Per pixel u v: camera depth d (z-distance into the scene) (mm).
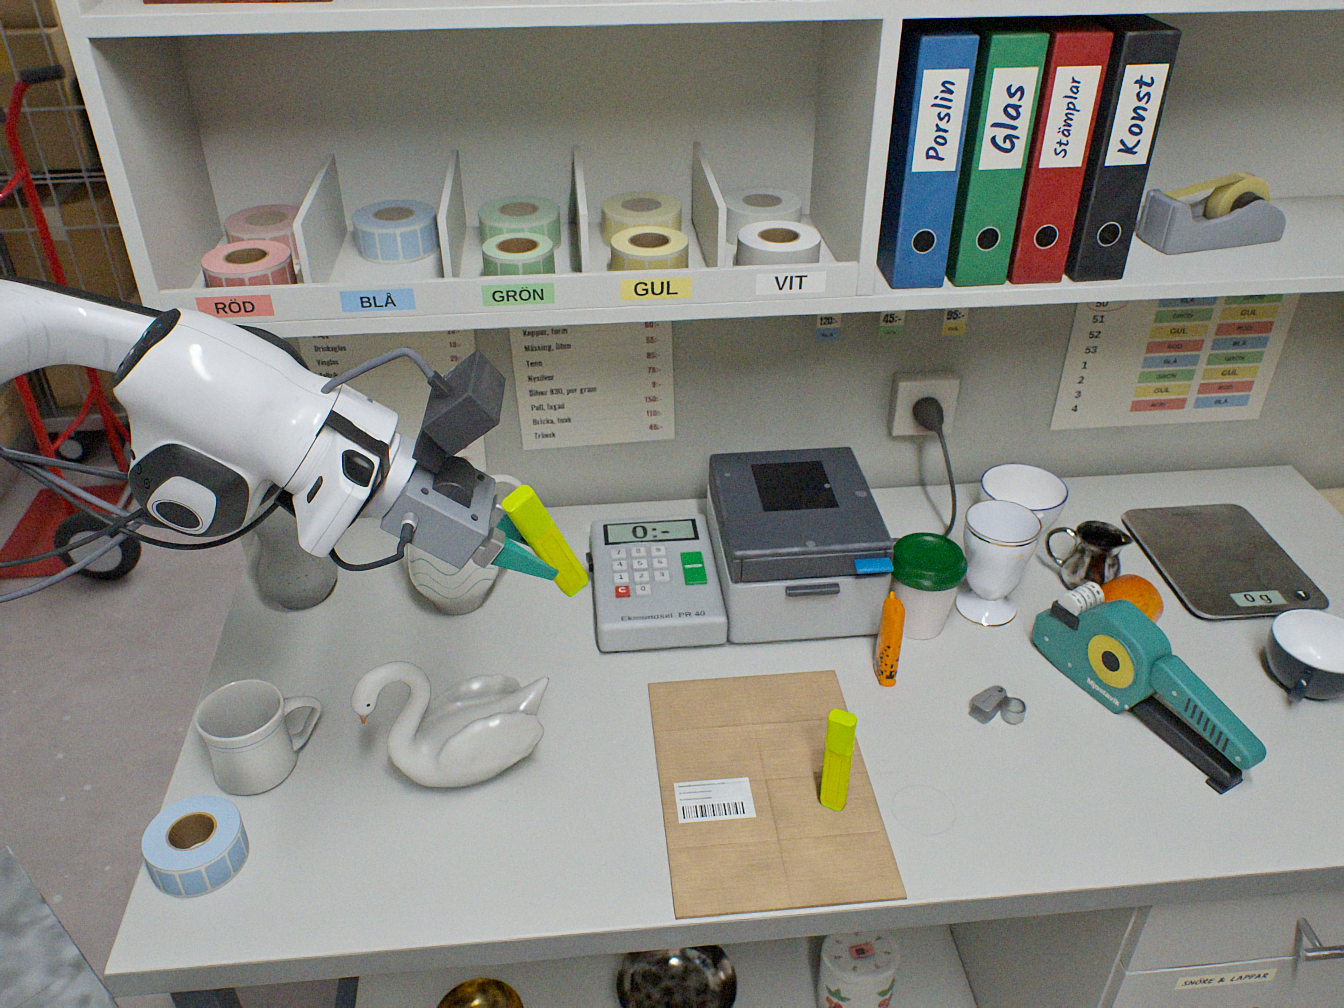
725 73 1219
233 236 1174
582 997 1641
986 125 1053
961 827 1076
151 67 1069
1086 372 1486
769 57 1214
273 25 934
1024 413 1516
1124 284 1152
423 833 1071
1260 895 1111
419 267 1191
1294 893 1115
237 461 783
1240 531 1443
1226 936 1147
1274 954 1175
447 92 1202
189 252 1148
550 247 1132
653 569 1328
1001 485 1501
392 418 811
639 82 1216
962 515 1504
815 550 1215
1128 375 1495
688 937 1000
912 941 1716
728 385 1447
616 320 1116
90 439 3397
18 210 2928
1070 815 1088
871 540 1224
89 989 1016
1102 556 1324
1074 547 1351
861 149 1074
